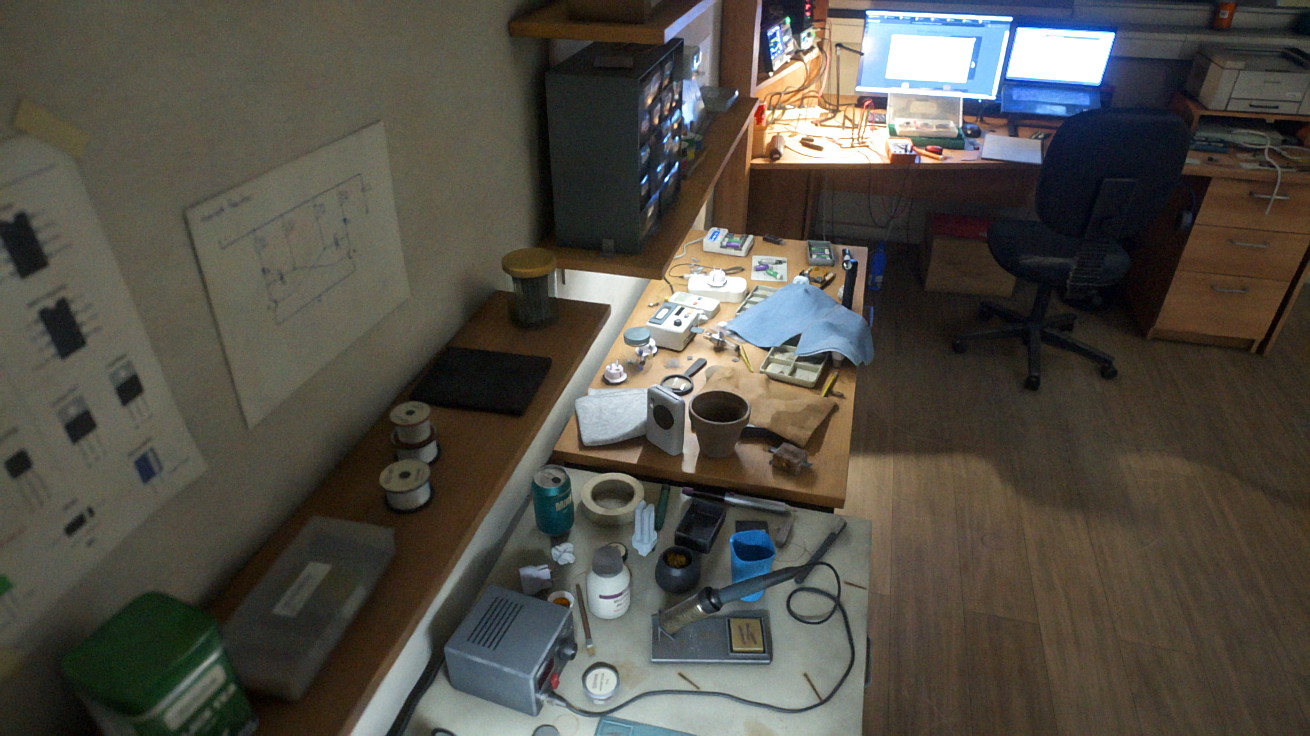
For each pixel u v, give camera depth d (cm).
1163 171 257.7
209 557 72.7
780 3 319.8
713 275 204.0
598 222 133.6
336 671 67.4
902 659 206.4
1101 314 356.7
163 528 67.0
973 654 207.7
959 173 379.8
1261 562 234.2
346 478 87.8
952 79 335.3
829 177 396.3
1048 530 245.0
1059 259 290.8
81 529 59.3
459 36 103.1
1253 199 297.9
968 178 379.9
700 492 146.2
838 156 306.7
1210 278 316.2
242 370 73.2
